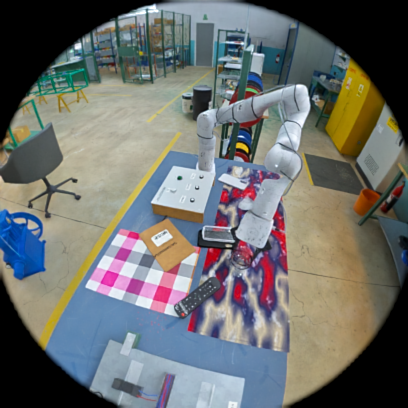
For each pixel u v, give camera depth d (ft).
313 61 15.172
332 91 10.793
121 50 17.044
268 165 1.722
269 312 1.946
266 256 2.422
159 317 1.882
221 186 3.369
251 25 23.503
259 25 23.233
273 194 1.771
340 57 12.136
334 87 10.758
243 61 2.902
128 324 1.812
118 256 2.334
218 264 2.321
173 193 2.829
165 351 1.668
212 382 1.435
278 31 23.199
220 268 2.285
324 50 14.092
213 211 2.940
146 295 2.026
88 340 1.667
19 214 4.744
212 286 2.064
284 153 1.659
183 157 3.983
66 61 18.749
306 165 9.103
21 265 4.195
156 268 2.253
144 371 1.466
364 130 8.886
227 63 16.742
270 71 27.738
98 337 1.699
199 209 2.613
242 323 1.867
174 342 1.727
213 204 3.047
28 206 6.334
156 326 1.820
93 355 1.579
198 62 29.175
